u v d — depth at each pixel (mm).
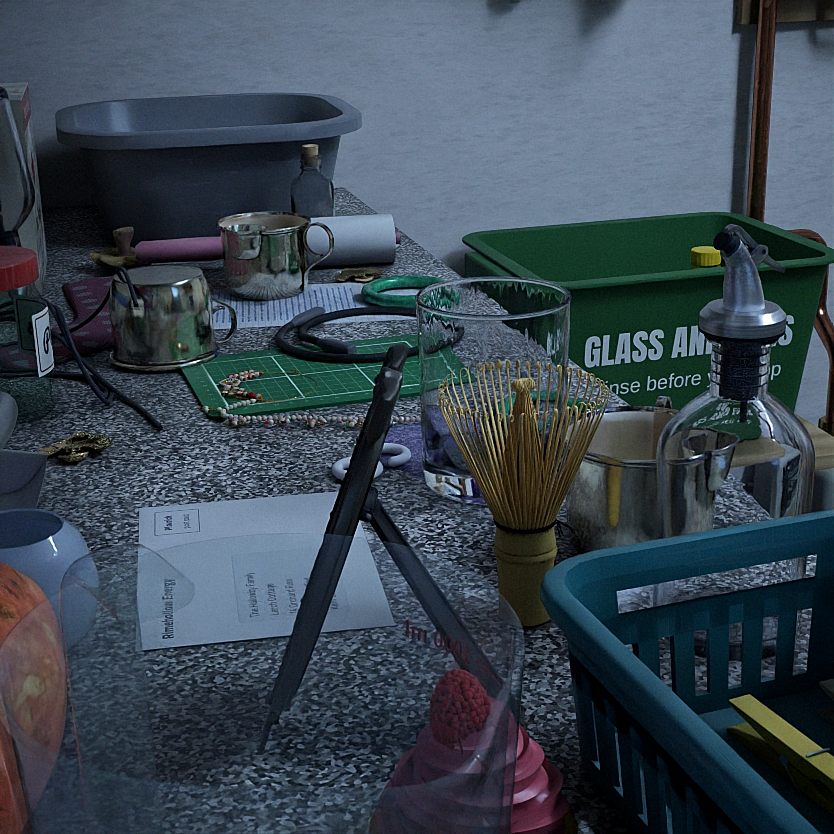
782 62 1771
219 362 1022
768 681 571
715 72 1751
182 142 1307
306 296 1199
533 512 618
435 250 1726
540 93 1700
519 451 619
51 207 1590
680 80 1742
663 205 1788
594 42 1698
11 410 842
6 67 1533
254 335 1094
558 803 449
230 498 791
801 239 1630
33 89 1547
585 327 1497
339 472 809
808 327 1580
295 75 1617
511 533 628
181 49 1575
